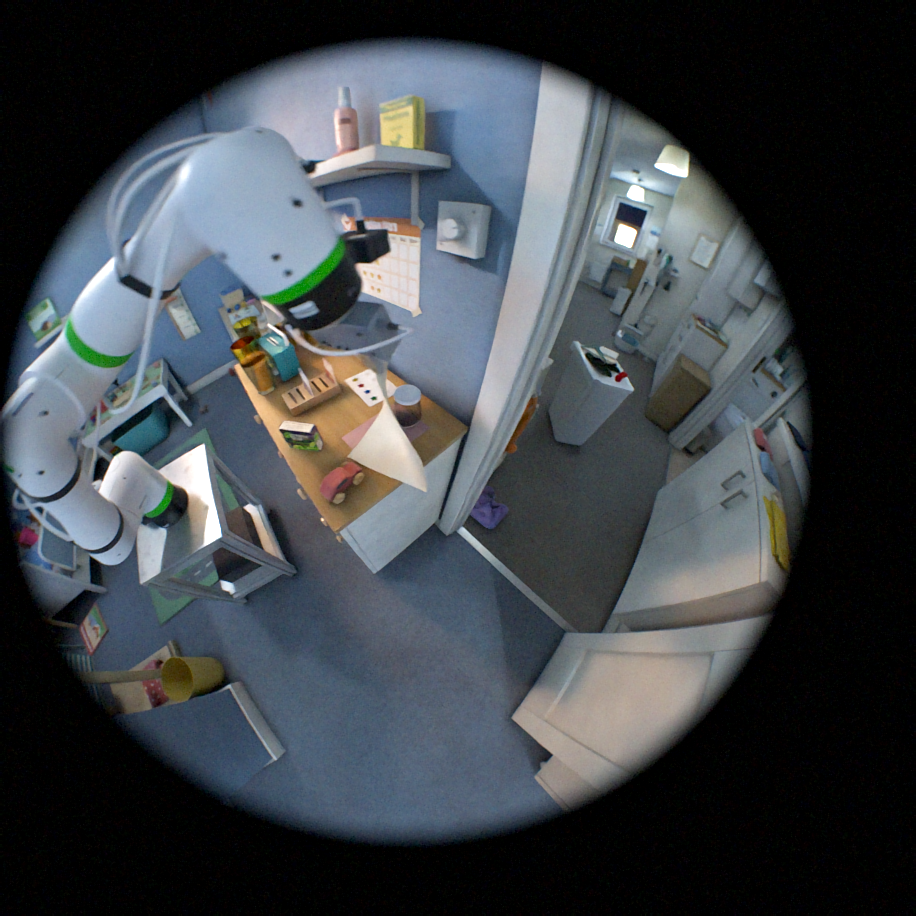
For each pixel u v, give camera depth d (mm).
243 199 108
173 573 535
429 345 580
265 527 1065
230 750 398
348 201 209
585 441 1567
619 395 1122
